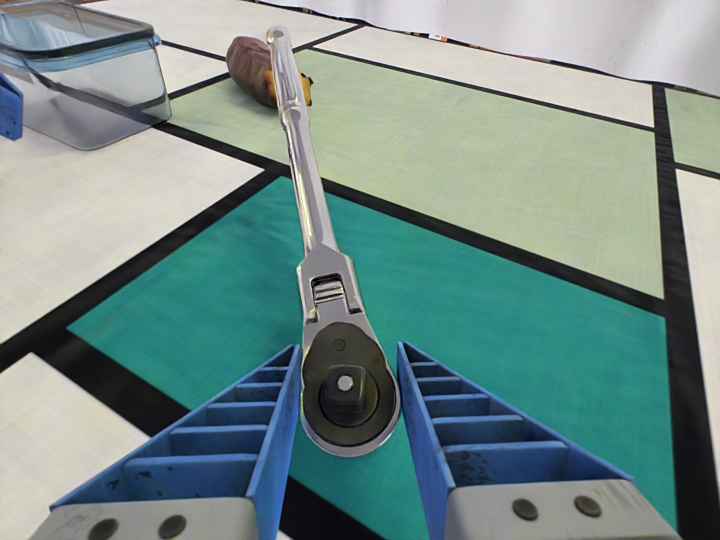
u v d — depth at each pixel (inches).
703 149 18.03
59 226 11.23
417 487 6.84
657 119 20.41
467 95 21.16
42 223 11.28
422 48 27.38
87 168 13.52
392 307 9.82
